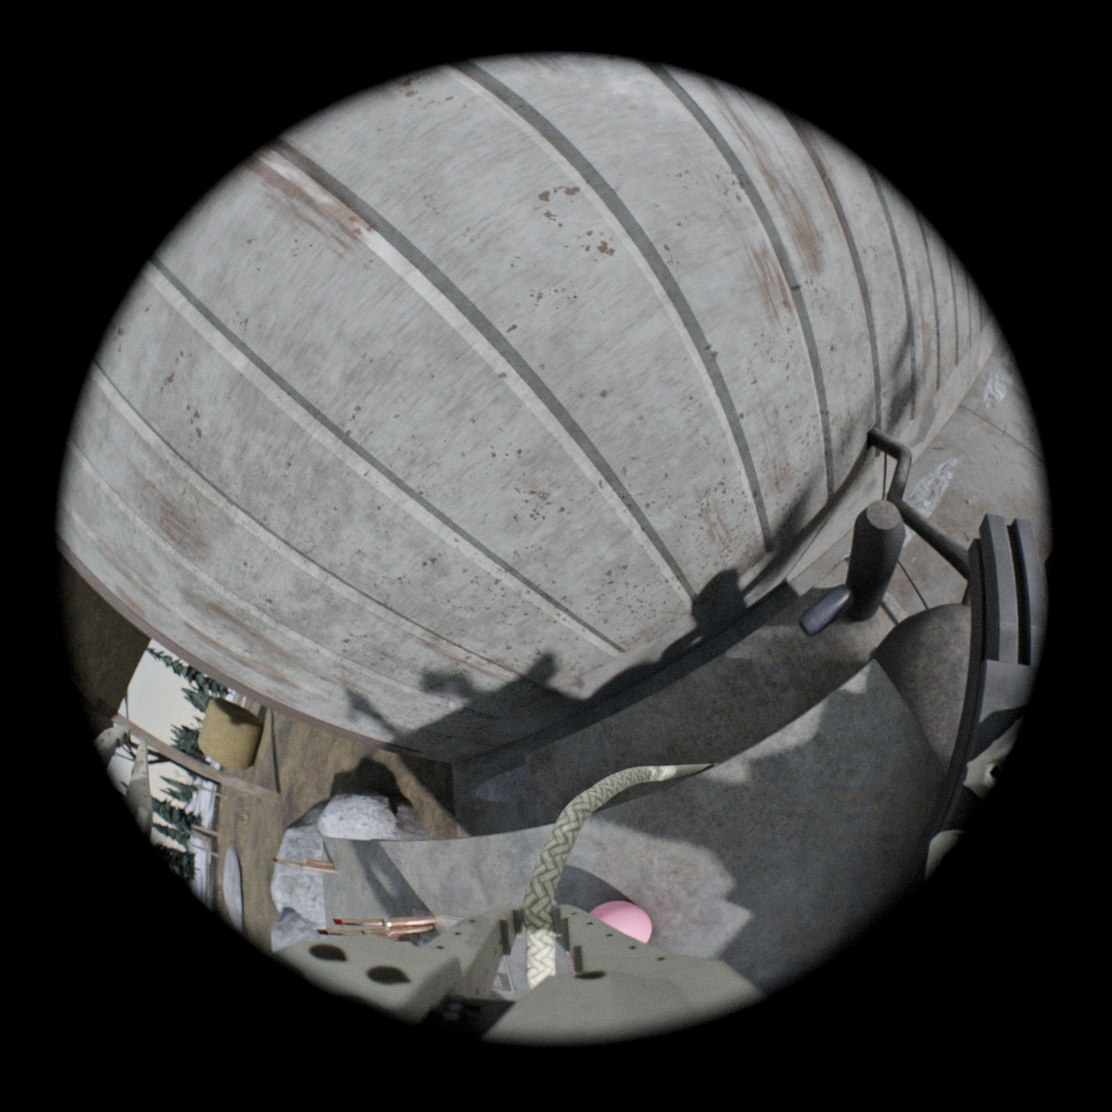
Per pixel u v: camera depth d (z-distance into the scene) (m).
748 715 0.586
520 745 1.069
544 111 0.133
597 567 0.591
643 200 0.230
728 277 0.303
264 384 0.277
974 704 0.052
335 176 0.138
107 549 0.265
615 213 0.246
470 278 0.274
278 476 0.354
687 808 0.140
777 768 0.124
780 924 0.060
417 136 0.132
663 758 0.648
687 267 0.293
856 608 0.484
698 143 0.162
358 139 0.110
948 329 0.313
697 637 0.860
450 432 0.388
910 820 0.053
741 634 0.830
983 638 0.061
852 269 0.270
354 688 0.702
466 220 0.226
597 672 0.852
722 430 0.459
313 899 0.521
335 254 0.209
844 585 0.453
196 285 0.143
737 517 0.588
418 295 0.273
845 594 0.440
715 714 0.637
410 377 0.332
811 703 0.505
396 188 0.177
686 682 0.732
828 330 0.355
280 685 0.652
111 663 1.051
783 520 0.627
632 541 0.569
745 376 0.404
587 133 0.161
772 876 0.085
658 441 0.454
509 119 0.138
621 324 0.339
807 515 0.638
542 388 0.380
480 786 1.044
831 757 0.107
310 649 0.583
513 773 1.004
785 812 0.105
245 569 0.424
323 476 0.376
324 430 0.345
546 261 0.276
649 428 0.439
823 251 0.258
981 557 0.075
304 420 0.325
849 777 0.094
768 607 0.816
